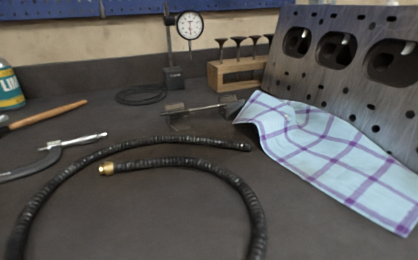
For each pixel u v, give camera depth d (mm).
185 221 285
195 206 305
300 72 536
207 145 423
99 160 401
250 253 232
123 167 359
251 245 242
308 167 363
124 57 705
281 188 329
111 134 479
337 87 450
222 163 383
